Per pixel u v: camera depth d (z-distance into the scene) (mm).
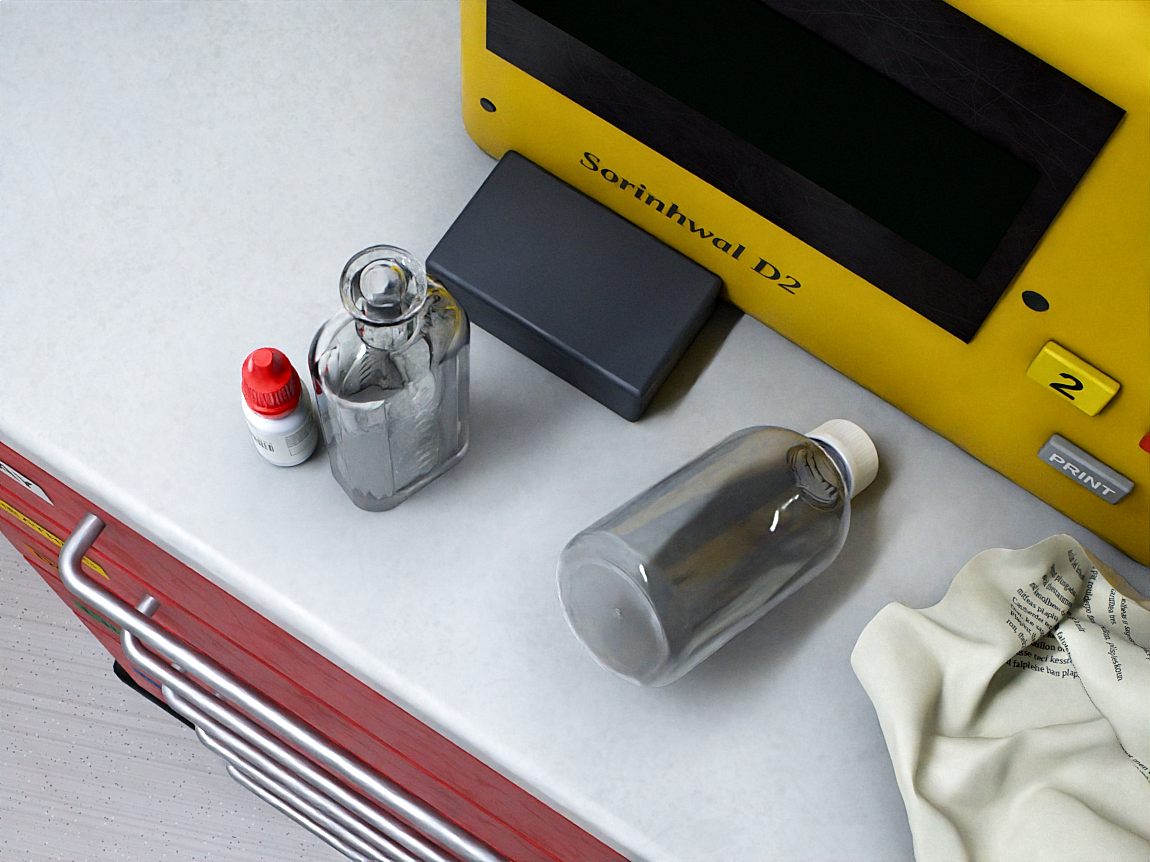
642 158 618
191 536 673
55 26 711
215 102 705
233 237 694
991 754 635
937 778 637
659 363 654
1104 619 662
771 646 665
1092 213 490
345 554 671
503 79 627
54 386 683
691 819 653
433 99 705
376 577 670
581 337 655
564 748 658
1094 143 460
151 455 678
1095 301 527
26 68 708
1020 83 457
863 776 656
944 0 449
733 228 623
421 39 710
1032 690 660
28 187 698
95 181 699
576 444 679
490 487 676
